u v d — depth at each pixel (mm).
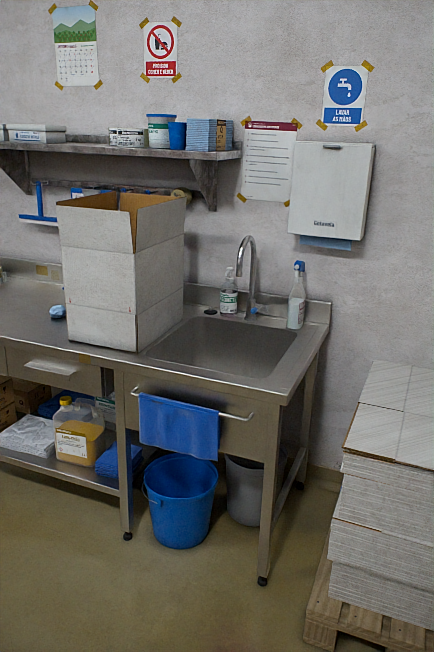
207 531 2109
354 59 1842
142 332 1836
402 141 1869
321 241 2027
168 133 1985
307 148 1881
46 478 2428
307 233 1979
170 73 2096
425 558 1491
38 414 2512
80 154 2365
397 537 1502
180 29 2028
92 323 1853
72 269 1808
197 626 1734
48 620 1738
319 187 1909
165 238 1893
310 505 2307
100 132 2294
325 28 1844
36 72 2315
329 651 1664
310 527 2180
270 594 1861
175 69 2083
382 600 1614
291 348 1916
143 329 1840
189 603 1816
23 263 2643
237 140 2084
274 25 1902
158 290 1905
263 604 1821
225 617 1768
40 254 2631
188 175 2207
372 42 1805
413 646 1538
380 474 1471
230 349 2210
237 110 2047
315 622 1648
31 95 2361
